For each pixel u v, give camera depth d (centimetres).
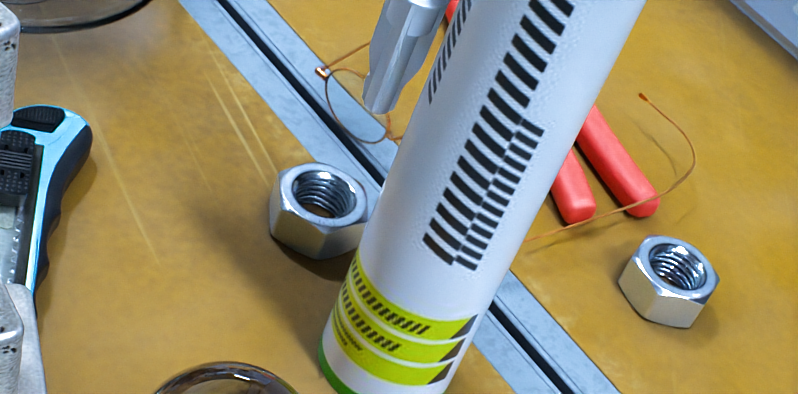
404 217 47.6
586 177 66.3
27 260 51.3
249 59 65.0
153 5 65.6
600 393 57.2
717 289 63.6
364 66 67.1
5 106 32.6
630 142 69.2
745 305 63.5
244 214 58.1
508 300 59.3
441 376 52.4
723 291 63.7
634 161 68.2
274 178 60.1
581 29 41.3
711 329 61.7
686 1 79.7
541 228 62.9
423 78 67.8
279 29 67.2
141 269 54.5
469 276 48.2
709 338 61.3
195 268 55.4
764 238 67.2
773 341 62.4
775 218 68.5
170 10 65.7
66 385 49.8
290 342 54.2
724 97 74.3
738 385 59.8
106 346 51.5
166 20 65.1
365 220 57.5
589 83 43.2
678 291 60.0
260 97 63.4
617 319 60.4
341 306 52.0
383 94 46.8
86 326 51.9
